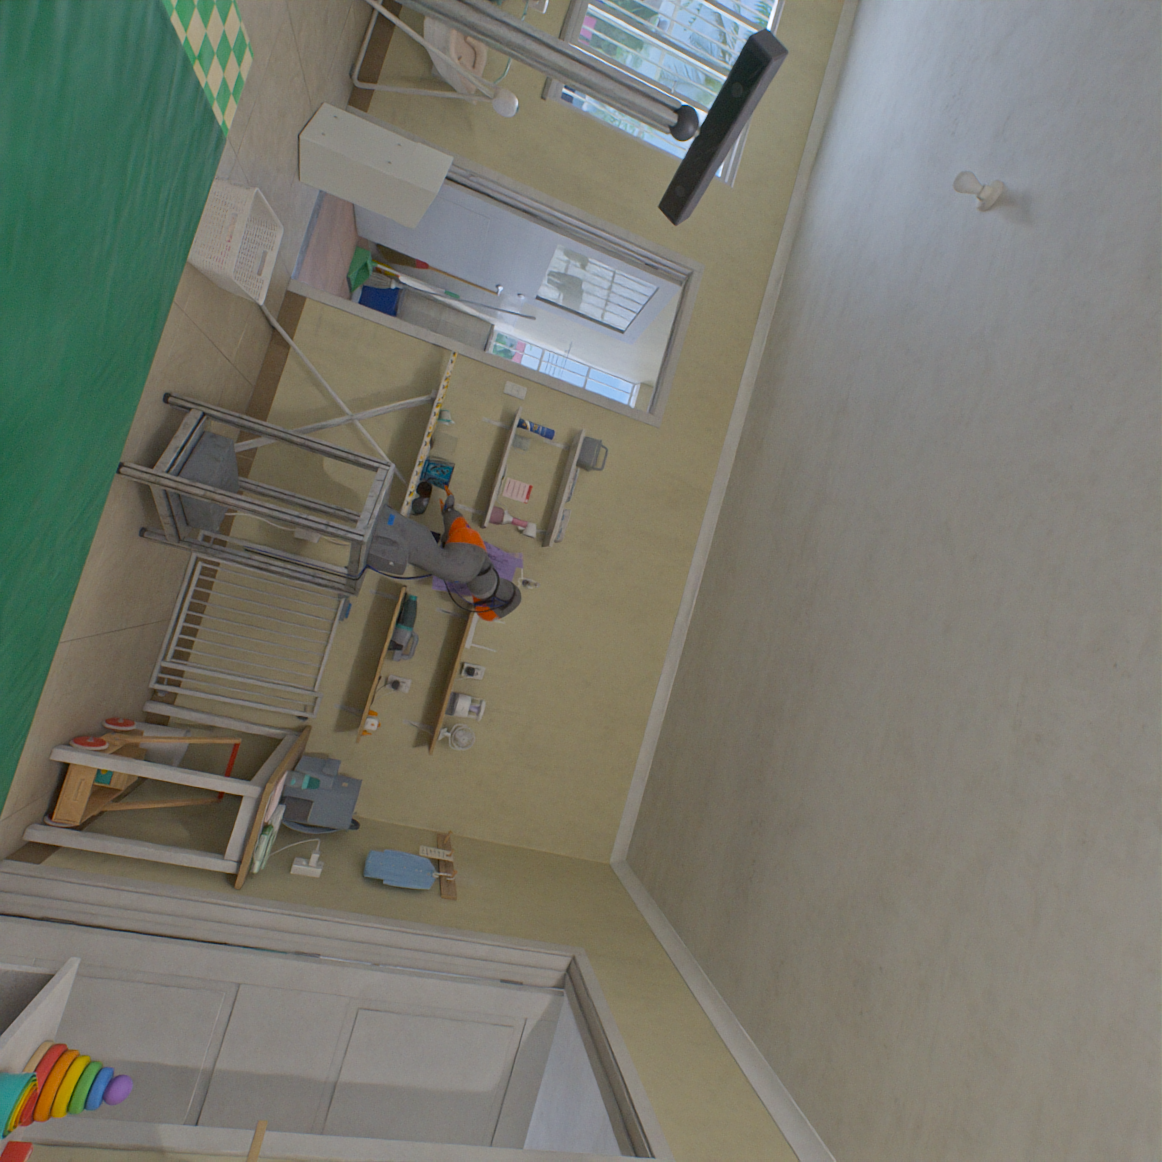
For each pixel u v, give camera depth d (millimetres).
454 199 3687
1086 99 2049
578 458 3471
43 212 462
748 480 3550
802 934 2175
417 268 4776
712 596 3559
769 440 3449
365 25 3239
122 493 2213
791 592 2831
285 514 2236
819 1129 1885
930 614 2048
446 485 3269
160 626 2936
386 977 2360
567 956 2581
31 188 445
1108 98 1968
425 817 3436
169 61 555
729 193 3876
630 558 3722
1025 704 1662
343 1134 2325
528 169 3571
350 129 2944
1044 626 1674
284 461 3261
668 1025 2315
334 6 2771
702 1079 2078
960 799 1760
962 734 1812
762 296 3932
